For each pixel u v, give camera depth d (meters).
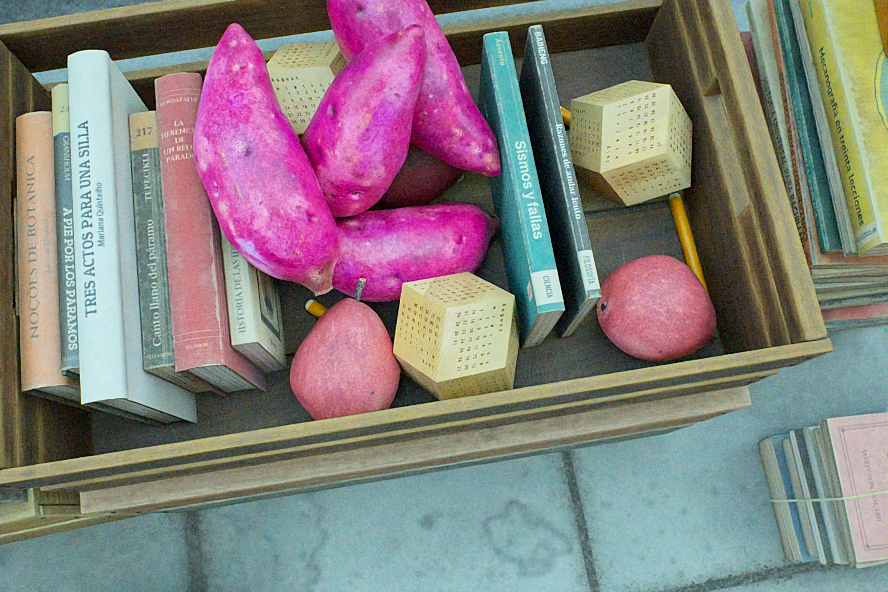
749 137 0.518
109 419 0.604
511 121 0.537
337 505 0.836
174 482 0.600
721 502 0.838
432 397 0.609
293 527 0.830
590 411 0.615
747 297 0.558
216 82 0.497
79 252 0.483
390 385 0.555
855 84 0.573
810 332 0.483
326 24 0.592
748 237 0.541
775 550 0.825
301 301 0.628
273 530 0.829
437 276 0.576
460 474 0.845
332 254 0.505
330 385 0.536
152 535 0.828
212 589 0.814
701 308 0.559
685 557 0.823
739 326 0.579
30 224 0.518
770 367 0.516
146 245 0.519
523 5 0.993
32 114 0.539
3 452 0.468
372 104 0.478
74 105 0.508
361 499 0.838
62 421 0.553
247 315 0.514
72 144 0.502
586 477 0.844
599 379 0.478
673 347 0.560
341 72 0.490
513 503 0.837
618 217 0.647
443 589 0.815
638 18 0.651
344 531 0.829
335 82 0.491
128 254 0.506
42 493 0.615
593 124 0.587
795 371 0.874
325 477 0.626
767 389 0.869
